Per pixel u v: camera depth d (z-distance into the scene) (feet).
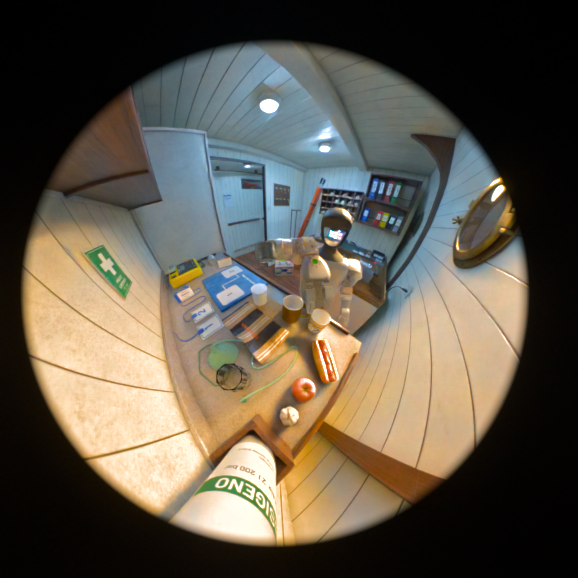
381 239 4.786
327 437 0.756
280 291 1.989
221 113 1.107
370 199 3.658
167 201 1.694
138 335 0.656
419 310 1.130
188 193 1.915
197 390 0.845
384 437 0.409
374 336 2.192
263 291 1.567
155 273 1.812
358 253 4.966
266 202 5.319
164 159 1.137
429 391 0.387
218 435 0.577
